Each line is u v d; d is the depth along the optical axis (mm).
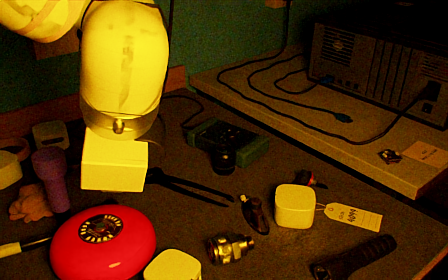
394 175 786
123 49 348
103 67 356
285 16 1377
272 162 856
